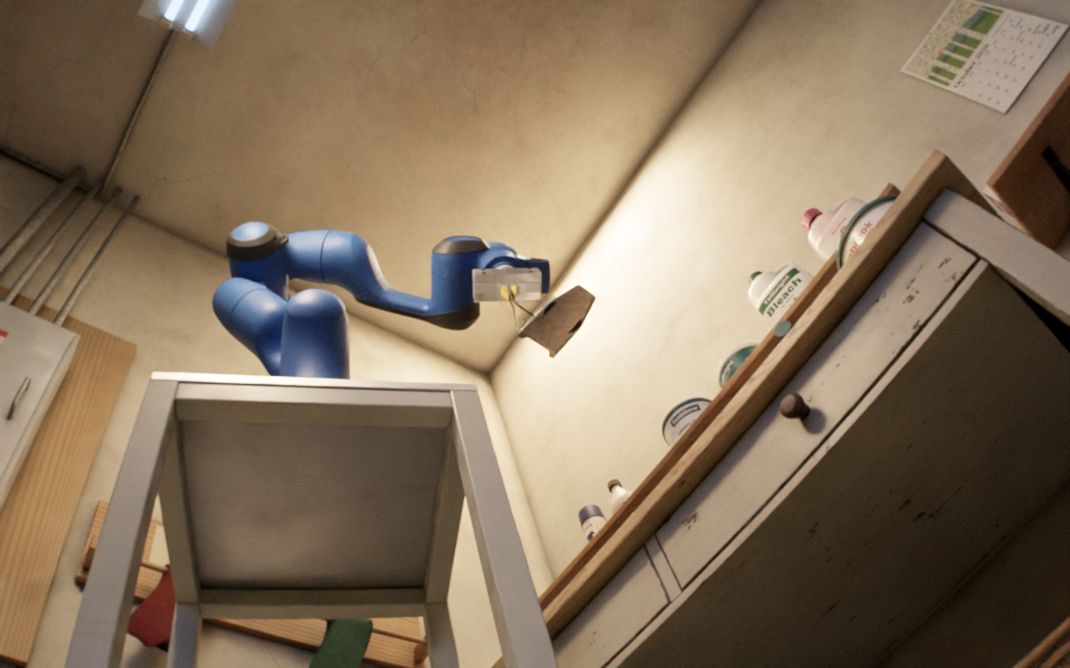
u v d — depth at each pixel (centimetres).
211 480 87.2
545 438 251.1
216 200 241.6
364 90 235.1
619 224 267.7
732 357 166.6
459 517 95.3
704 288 213.0
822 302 90.6
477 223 270.1
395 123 243.6
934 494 96.4
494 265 137.5
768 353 154.0
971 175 149.2
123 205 233.5
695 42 252.0
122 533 58.8
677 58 253.8
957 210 81.6
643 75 254.5
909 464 91.1
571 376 253.3
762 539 91.2
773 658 108.8
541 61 243.9
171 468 81.1
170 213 239.6
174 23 191.4
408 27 227.7
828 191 185.6
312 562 98.1
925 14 177.6
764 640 105.0
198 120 226.1
